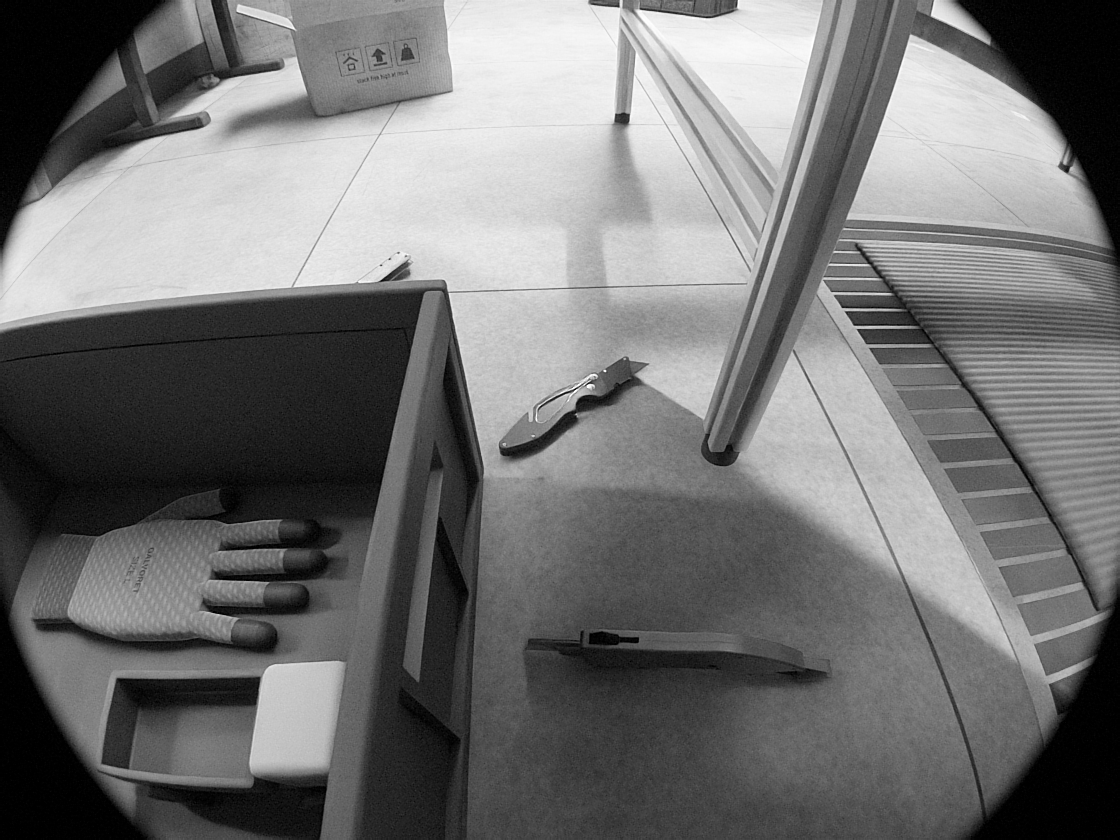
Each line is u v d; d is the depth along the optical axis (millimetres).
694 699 323
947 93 1377
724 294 616
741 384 368
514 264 662
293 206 794
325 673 241
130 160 1024
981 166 955
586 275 644
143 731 257
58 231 810
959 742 293
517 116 1056
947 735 297
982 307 596
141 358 306
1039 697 302
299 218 764
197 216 791
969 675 322
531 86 1215
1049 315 591
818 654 339
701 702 321
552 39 1618
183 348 303
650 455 455
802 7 2468
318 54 1006
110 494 412
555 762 299
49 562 347
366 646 156
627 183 824
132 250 728
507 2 2275
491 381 519
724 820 276
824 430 473
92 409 339
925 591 365
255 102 1241
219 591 338
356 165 897
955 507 412
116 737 239
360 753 135
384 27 1029
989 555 381
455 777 268
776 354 346
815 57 226
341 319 295
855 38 198
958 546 389
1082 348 549
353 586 362
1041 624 339
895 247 687
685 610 363
